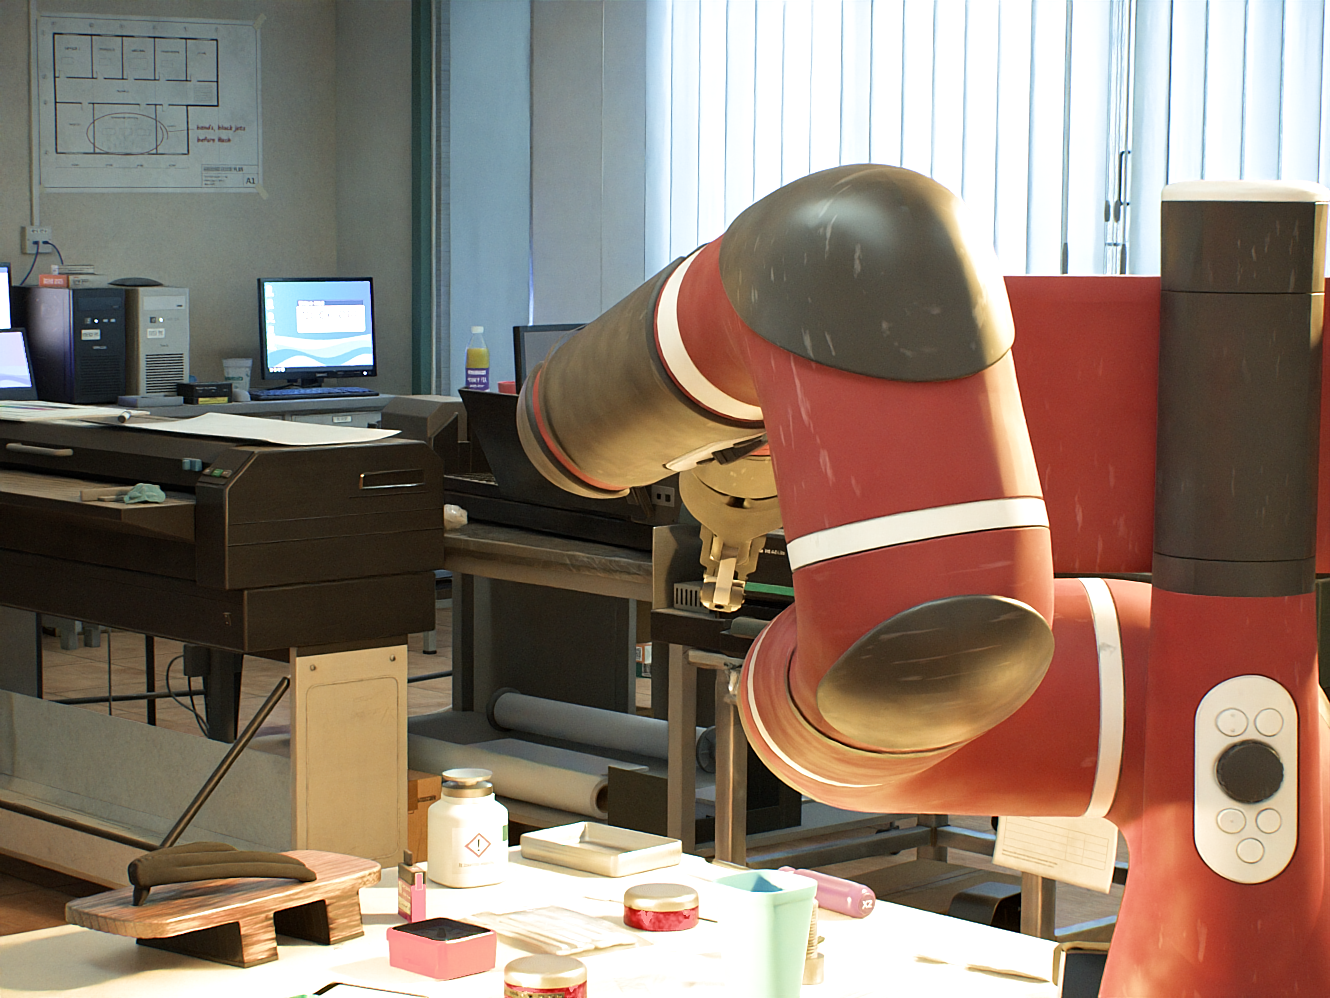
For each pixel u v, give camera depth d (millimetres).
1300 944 1510
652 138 8883
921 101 8104
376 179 10002
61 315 8963
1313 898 1517
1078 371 1534
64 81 9437
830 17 8326
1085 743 1557
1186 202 1490
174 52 9694
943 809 1595
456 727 6461
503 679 6691
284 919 2372
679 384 1340
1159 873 1528
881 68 8196
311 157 10089
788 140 8470
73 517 5404
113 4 9533
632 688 6394
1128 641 1564
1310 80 7186
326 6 10075
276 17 9947
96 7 9493
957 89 8010
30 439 5783
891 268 1179
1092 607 1579
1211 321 1487
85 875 5515
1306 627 1513
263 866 2303
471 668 6665
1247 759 1493
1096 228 7707
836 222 1188
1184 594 1509
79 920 2243
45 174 9422
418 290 9806
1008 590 1179
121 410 6088
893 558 1173
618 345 1384
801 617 1222
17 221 9375
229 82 9844
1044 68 7777
